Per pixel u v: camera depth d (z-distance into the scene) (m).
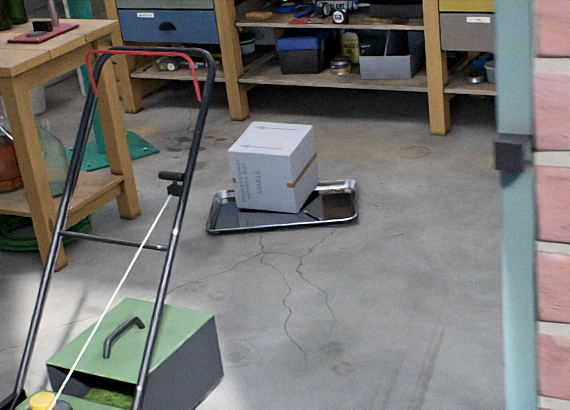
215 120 5.209
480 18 4.319
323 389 2.930
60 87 6.098
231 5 4.936
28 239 4.017
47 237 3.763
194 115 5.322
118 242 2.636
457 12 4.539
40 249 3.810
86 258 3.906
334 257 3.671
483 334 3.094
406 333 3.150
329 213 4.016
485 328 3.123
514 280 0.849
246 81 5.041
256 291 3.508
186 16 5.037
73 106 5.718
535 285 0.842
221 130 5.059
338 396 2.890
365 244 3.736
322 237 3.831
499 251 3.565
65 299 3.620
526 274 0.841
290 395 2.922
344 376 2.977
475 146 4.476
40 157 3.676
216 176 4.513
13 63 3.487
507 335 0.875
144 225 4.123
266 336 3.231
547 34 0.743
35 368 3.219
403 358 3.026
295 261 3.678
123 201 4.163
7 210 3.910
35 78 3.640
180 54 2.581
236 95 5.093
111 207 4.333
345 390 2.912
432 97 4.581
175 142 4.979
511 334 0.873
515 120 0.789
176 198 4.339
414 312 3.258
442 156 4.416
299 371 3.028
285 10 5.041
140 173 4.655
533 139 0.786
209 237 3.947
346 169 4.410
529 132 0.788
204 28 5.016
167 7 5.069
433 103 4.592
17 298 3.670
